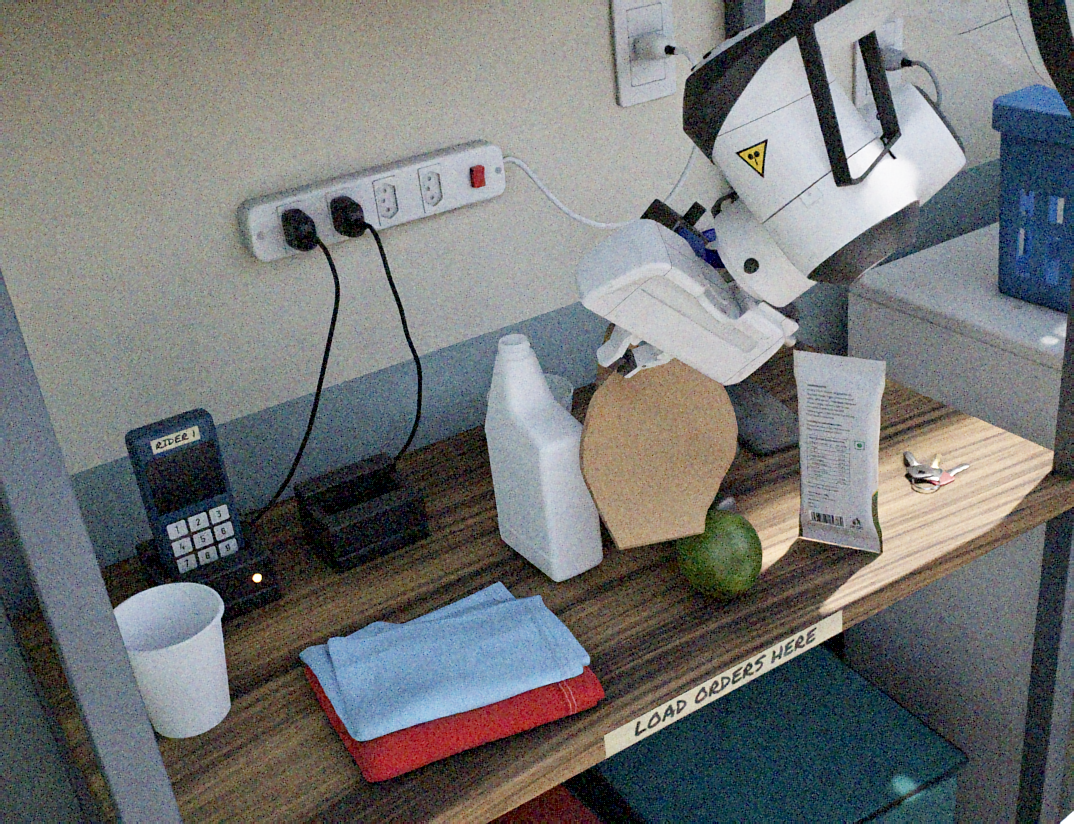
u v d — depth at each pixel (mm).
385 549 1183
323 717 995
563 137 1333
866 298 1532
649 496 1042
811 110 823
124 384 1169
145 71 1080
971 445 1266
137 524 1227
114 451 1187
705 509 1057
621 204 1406
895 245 844
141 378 1176
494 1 1234
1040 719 1343
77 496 1183
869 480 1072
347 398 1304
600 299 961
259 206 1149
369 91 1197
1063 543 1232
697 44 1384
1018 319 1393
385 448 1351
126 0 1052
